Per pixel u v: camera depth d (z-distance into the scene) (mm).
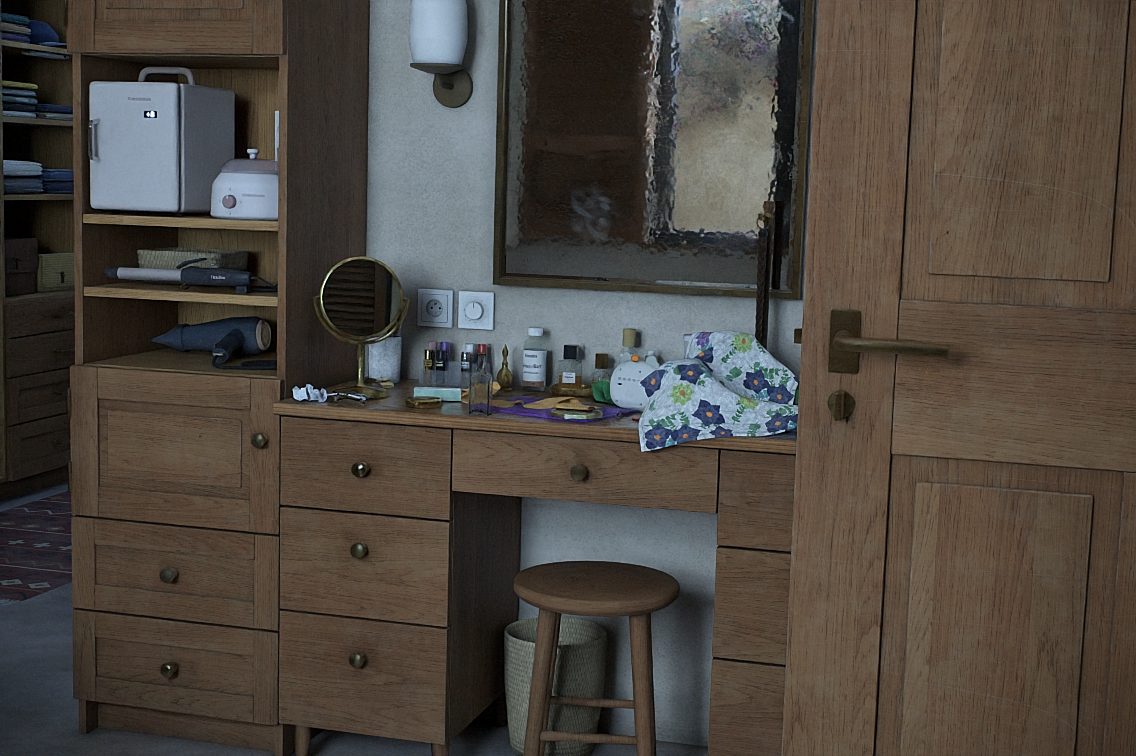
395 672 3184
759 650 2974
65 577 4739
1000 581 1860
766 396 3099
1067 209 1793
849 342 1815
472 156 3498
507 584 3494
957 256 1832
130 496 3344
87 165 3332
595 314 3463
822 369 1887
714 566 3454
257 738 3403
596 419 3056
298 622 3230
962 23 1801
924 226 1843
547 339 3499
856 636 1912
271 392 3227
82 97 3299
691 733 3512
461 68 3377
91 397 3342
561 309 3483
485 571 3344
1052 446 1825
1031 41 1783
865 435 1882
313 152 3297
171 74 3629
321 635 3219
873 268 1857
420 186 3539
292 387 3273
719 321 3390
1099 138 1775
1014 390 1830
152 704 3387
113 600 3384
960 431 1851
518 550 3556
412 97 3521
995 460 1845
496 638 3444
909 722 1909
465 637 3248
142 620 3370
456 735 3233
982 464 1856
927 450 1864
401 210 3558
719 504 2963
